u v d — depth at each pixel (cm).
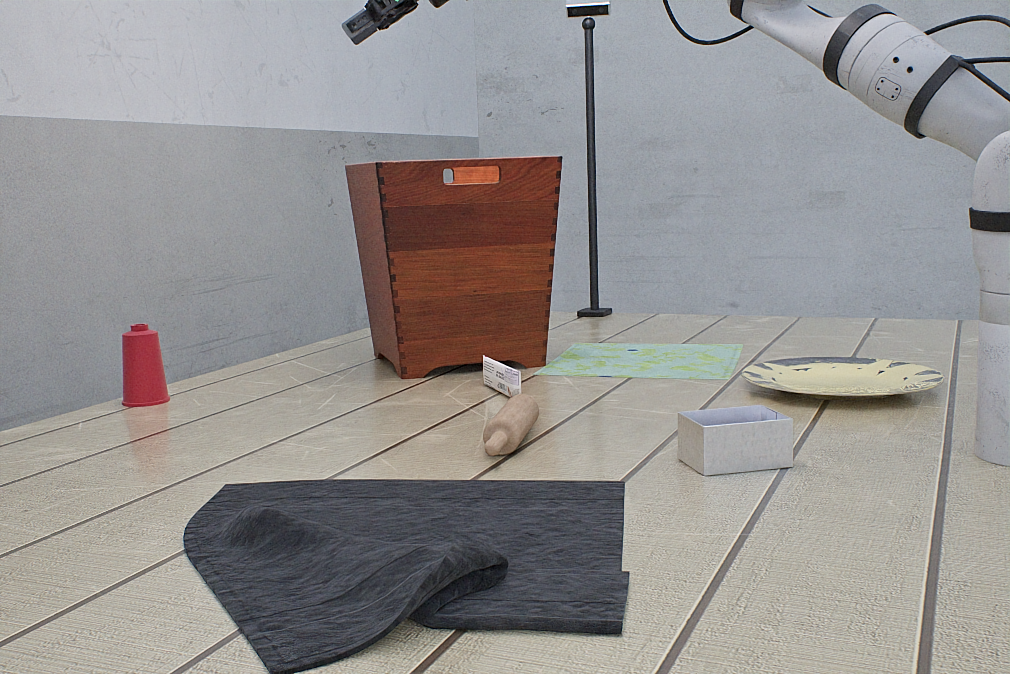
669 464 110.4
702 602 75.4
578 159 320.6
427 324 160.7
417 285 158.9
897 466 107.0
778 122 296.7
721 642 69.1
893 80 112.3
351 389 155.5
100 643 72.5
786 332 193.0
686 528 90.8
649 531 90.4
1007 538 86.1
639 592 77.5
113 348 188.1
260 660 68.9
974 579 78.1
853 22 116.1
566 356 176.0
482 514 95.2
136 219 192.6
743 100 299.4
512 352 166.0
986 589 76.2
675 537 88.7
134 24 191.1
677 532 89.9
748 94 298.6
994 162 103.0
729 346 179.9
